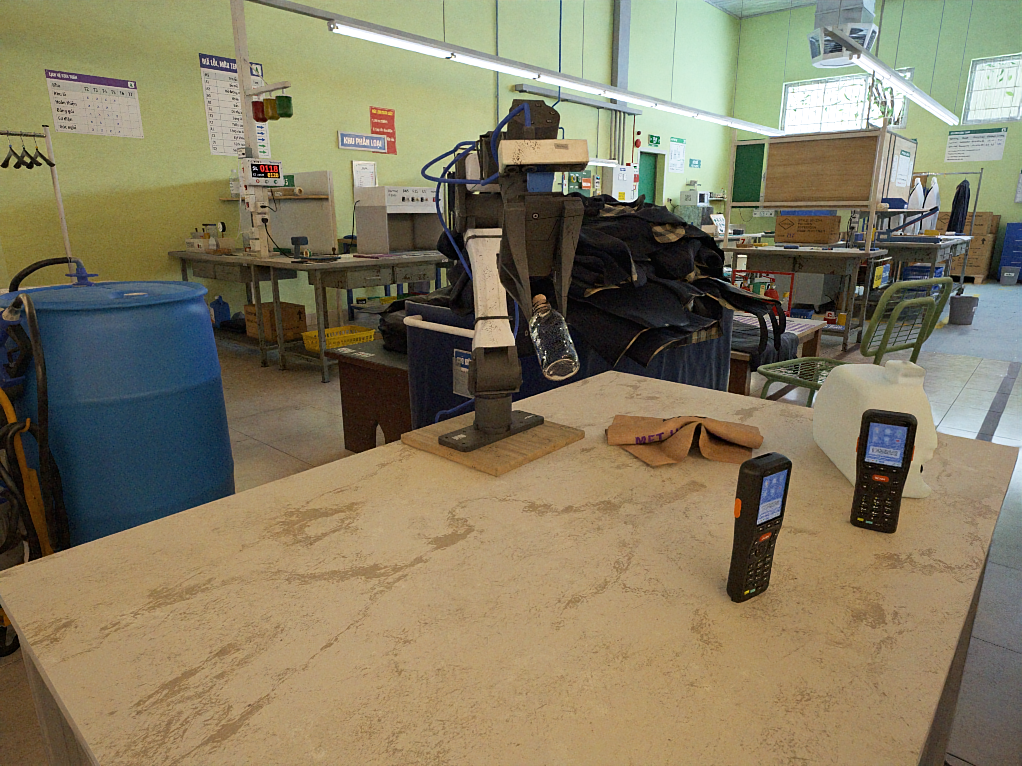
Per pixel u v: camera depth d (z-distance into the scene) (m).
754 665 0.549
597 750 0.463
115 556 0.725
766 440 1.086
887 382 0.877
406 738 0.474
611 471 0.958
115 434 1.660
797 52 11.993
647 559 0.716
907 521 0.802
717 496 0.874
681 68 11.205
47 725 0.711
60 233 4.765
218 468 1.906
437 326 2.134
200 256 4.946
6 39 4.349
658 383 1.446
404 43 5.201
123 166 5.002
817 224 7.124
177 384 1.740
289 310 4.875
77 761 0.750
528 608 0.628
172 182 5.289
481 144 0.785
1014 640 1.709
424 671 0.543
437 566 0.703
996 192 10.488
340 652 0.566
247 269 4.730
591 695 0.515
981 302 7.959
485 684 0.528
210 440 1.864
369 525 0.795
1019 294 8.704
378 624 0.605
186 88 5.249
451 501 0.861
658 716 0.494
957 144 10.695
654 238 2.236
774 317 2.448
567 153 0.638
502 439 1.051
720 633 0.590
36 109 4.535
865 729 0.481
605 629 0.597
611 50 9.567
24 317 1.590
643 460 0.986
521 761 0.454
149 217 5.203
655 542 0.753
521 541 0.756
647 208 2.366
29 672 0.711
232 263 4.740
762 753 0.460
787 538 0.761
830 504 0.849
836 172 4.970
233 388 4.166
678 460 0.984
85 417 1.629
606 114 9.746
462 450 0.995
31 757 1.349
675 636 0.586
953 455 1.017
